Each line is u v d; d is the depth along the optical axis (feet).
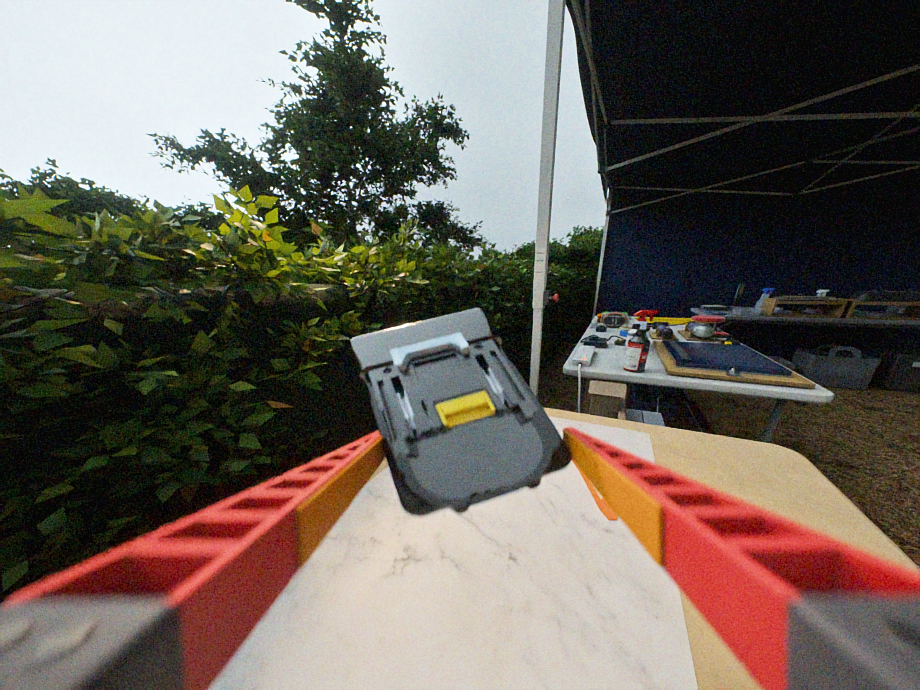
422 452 0.404
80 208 84.282
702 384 3.069
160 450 1.212
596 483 0.337
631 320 7.539
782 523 0.195
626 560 1.154
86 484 1.262
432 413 0.401
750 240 9.203
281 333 2.069
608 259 10.991
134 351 1.439
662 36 3.939
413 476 0.396
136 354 1.447
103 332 1.345
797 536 0.187
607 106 5.423
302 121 35.857
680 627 0.930
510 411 0.435
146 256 1.125
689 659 0.852
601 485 0.324
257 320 1.917
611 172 8.946
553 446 0.416
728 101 6.732
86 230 1.198
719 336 5.235
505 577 1.096
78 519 1.154
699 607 0.188
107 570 0.165
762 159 8.062
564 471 1.692
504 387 0.421
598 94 4.382
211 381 1.528
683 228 9.766
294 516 0.223
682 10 3.646
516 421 0.426
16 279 0.994
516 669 0.837
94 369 1.320
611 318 6.385
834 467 4.640
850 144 7.406
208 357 1.710
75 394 1.297
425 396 0.417
